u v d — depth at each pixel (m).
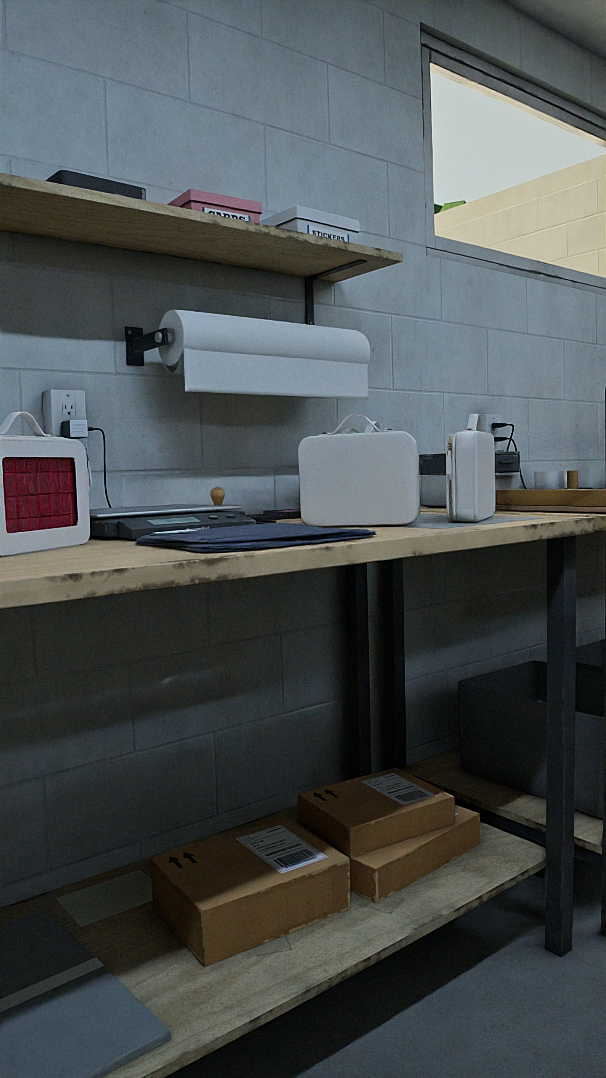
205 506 1.483
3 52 1.458
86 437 1.554
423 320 2.194
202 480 1.776
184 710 1.774
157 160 1.669
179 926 1.346
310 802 1.602
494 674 2.160
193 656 1.782
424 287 2.191
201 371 1.570
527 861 1.581
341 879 1.414
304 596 1.974
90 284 1.591
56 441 1.168
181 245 1.620
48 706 1.577
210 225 1.496
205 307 1.760
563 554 1.506
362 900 1.458
